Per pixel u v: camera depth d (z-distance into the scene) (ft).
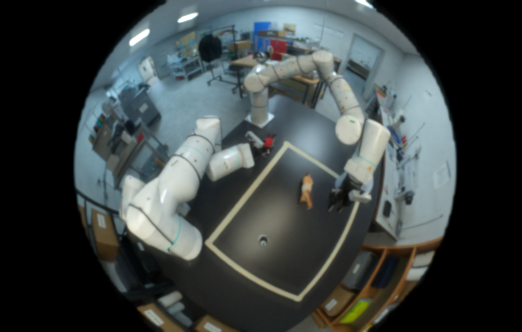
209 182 2.367
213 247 1.812
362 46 8.258
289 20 5.997
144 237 0.333
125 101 3.335
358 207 2.112
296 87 6.838
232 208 2.159
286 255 1.786
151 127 6.781
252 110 2.741
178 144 5.856
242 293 1.394
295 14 4.880
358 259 2.186
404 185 1.811
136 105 4.374
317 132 2.965
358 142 1.013
